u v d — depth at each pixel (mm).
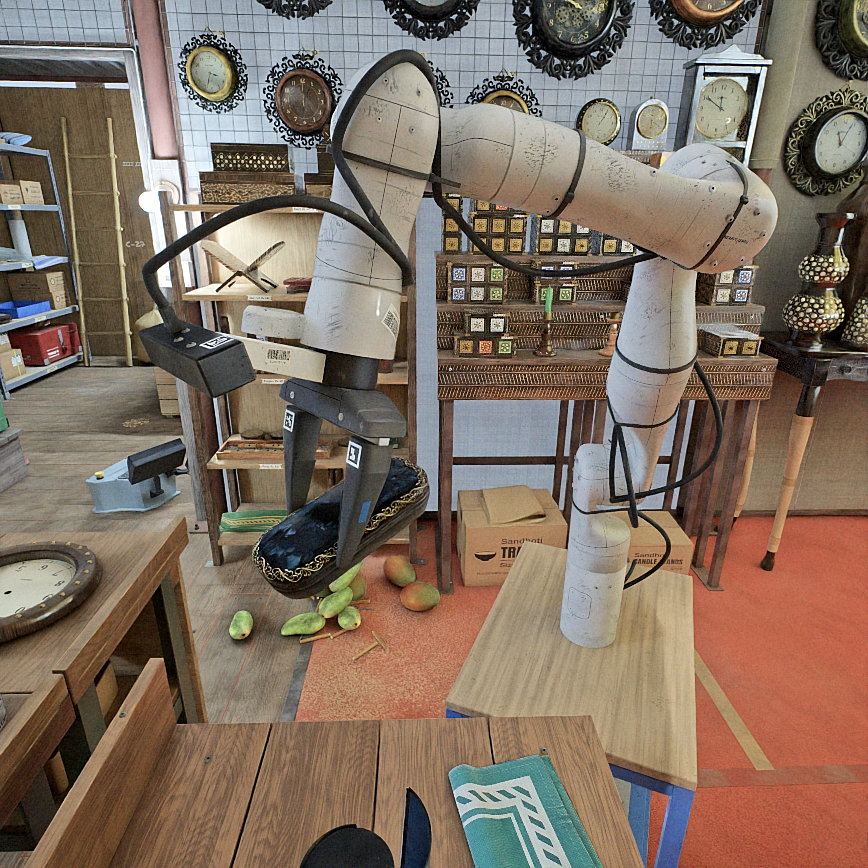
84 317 5087
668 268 602
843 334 2020
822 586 2193
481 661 880
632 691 828
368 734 671
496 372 1830
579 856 543
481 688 830
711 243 499
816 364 1989
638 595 1039
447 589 2132
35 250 5195
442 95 2017
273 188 1837
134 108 2005
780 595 2138
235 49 1910
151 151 2055
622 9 1905
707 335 1924
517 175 438
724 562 2339
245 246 2145
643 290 619
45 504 2733
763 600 2109
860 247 1992
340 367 432
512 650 903
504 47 1971
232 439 2344
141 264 5271
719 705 1650
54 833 463
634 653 900
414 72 383
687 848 1275
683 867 1238
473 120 425
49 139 4887
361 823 573
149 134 2039
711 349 1898
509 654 895
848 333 1995
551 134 438
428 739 665
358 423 407
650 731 764
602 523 855
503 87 1969
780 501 2216
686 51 1998
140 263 5268
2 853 1247
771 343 2143
